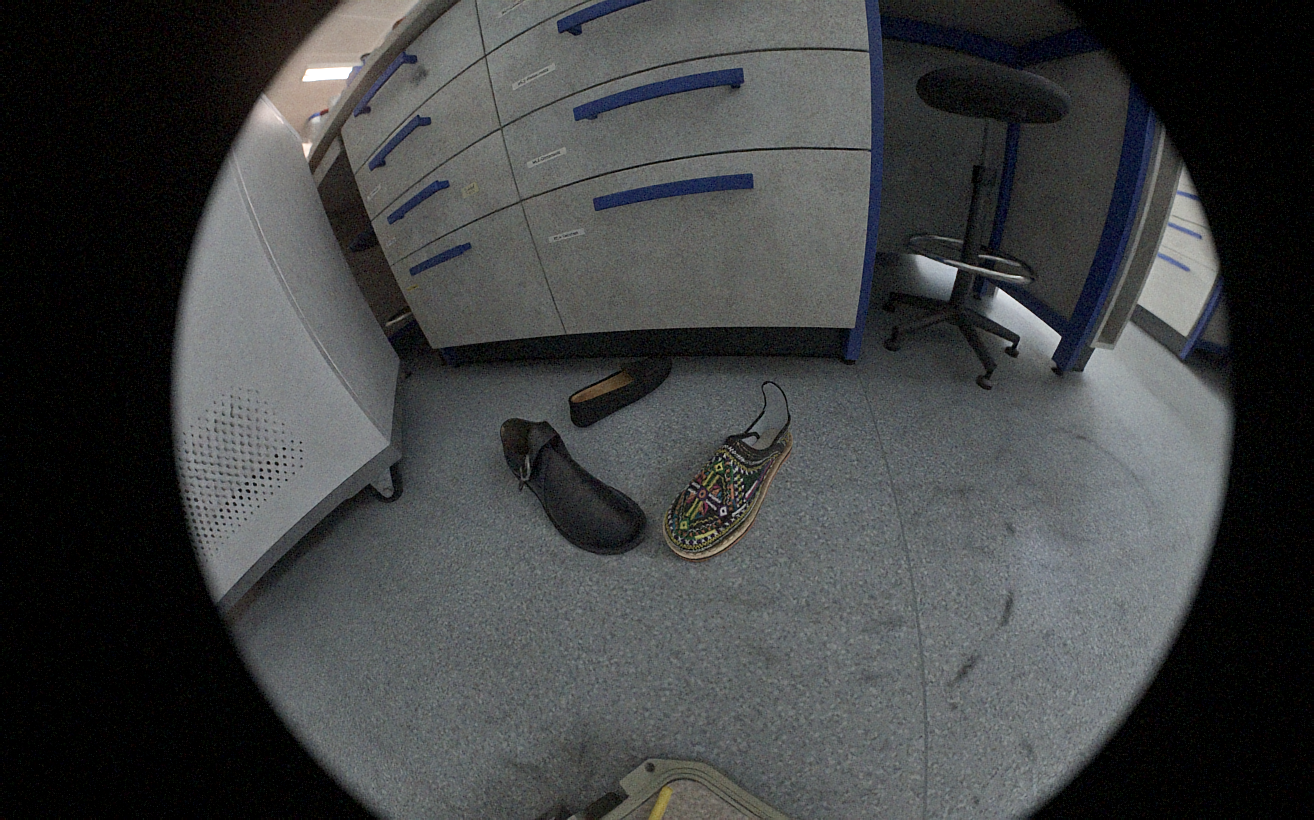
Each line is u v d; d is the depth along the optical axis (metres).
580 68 0.297
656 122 0.352
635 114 0.345
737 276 0.499
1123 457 0.273
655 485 0.447
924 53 0.417
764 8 0.217
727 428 0.523
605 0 0.203
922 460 0.407
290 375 0.222
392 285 1.063
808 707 0.201
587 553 0.367
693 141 0.366
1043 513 0.278
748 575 0.326
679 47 0.271
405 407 0.742
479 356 0.865
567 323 0.627
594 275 0.542
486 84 0.303
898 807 0.098
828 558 0.326
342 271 0.451
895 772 0.127
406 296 0.652
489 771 0.139
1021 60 0.289
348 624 0.232
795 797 0.132
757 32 0.244
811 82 0.280
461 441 0.577
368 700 0.155
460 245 0.492
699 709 0.213
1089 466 0.296
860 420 0.494
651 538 0.379
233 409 0.143
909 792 0.107
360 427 0.338
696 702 0.219
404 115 0.320
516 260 0.540
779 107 0.313
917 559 0.296
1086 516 0.242
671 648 0.267
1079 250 0.375
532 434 0.388
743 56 0.271
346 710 0.129
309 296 0.259
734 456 0.361
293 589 0.240
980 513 0.315
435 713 0.175
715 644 0.267
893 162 0.659
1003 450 0.380
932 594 0.258
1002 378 0.514
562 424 0.583
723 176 0.364
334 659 0.178
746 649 0.259
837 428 0.488
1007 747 0.099
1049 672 0.133
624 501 0.393
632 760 0.172
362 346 0.447
